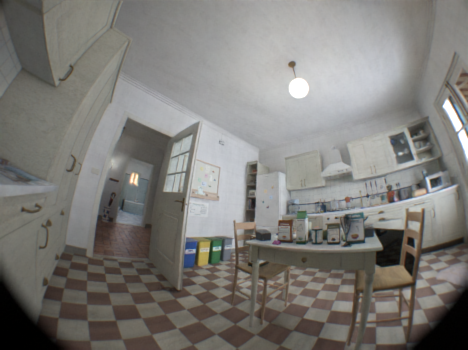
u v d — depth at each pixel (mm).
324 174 2585
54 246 523
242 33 1541
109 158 1695
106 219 2919
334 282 1140
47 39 293
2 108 249
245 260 2303
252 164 3890
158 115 2496
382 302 498
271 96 2472
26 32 208
